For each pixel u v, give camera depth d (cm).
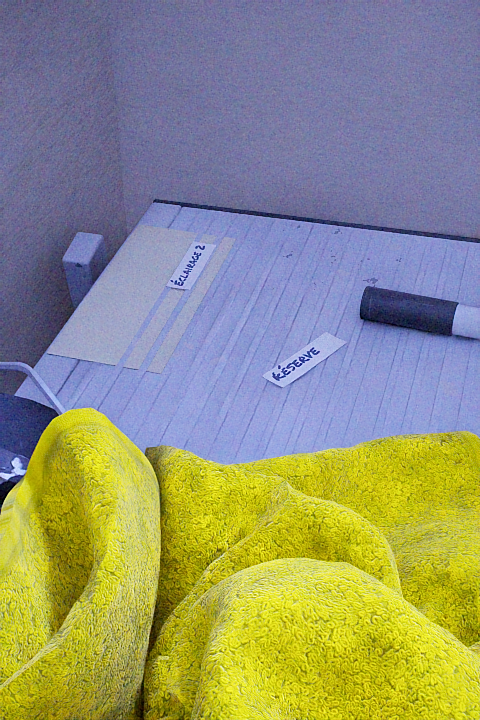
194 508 37.4
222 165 77.9
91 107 73.2
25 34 62.3
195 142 77.4
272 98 73.9
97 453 34.0
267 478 38.0
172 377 53.6
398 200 75.7
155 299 59.0
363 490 44.1
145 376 53.7
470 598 36.7
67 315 74.6
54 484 35.4
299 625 27.6
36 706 30.5
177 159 78.6
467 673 27.6
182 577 37.4
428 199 75.0
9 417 37.7
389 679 27.7
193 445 49.5
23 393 52.6
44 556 34.1
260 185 78.0
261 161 76.9
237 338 56.0
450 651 27.8
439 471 44.8
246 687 27.0
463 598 38.5
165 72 74.9
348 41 70.1
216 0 71.0
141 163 79.6
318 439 49.5
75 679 31.0
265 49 72.0
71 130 70.6
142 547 34.2
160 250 63.1
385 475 44.4
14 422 37.6
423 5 67.5
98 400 52.0
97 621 30.9
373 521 43.8
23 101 63.3
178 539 37.5
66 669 30.5
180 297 59.2
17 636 31.3
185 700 29.3
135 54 74.7
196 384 53.1
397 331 56.5
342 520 35.4
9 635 31.1
